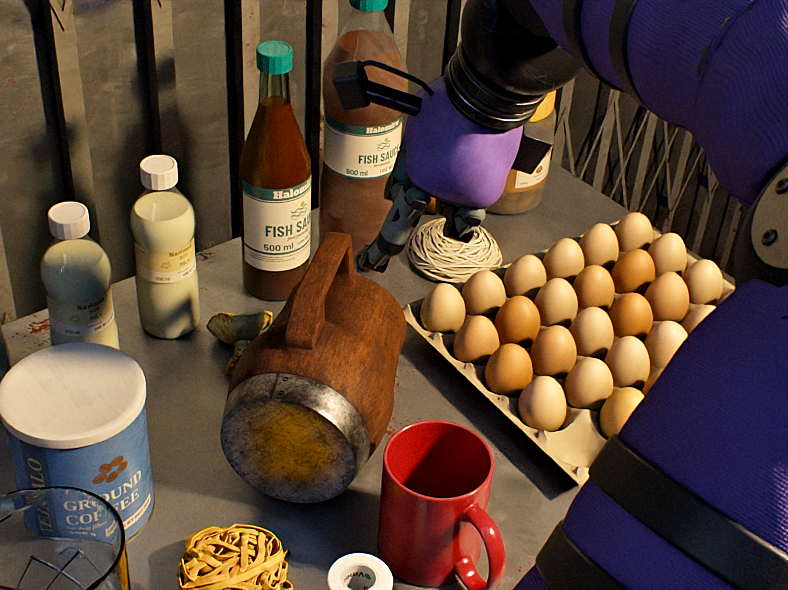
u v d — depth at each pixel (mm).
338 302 965
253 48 1299
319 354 900
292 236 1107
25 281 1300
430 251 1195
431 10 1472
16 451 846
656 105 491
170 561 899
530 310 1080
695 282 1144
